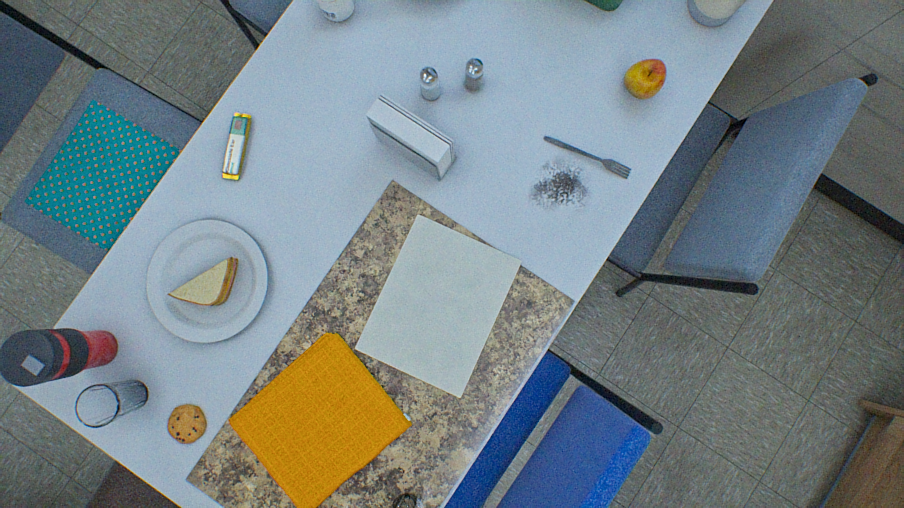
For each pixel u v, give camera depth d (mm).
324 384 975
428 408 986
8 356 828
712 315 1739
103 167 1301
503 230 1020
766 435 1703
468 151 1034
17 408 1713
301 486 960
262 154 1035
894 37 1115
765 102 1542
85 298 1009
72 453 1700
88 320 1005
